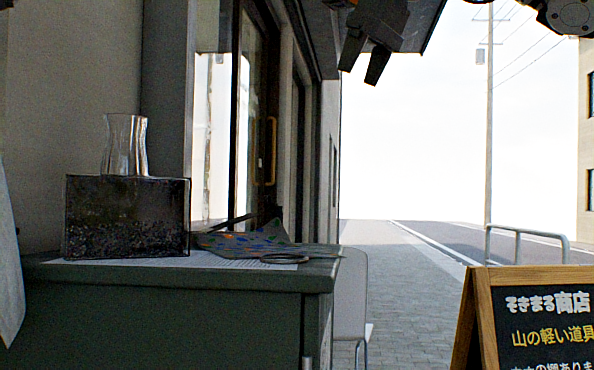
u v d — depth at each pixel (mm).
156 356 614
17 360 628
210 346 608
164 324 613
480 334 1384
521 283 1443
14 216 711
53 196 803
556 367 1415
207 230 1010
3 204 551
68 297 624
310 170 5181
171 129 1110
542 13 780
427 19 4466
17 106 712
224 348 607
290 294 601
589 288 1501
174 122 1109
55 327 625
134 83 1086
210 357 608
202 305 610
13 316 560
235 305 607
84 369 621
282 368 601
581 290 1493
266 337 603
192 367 610
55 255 720
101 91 947
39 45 757
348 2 849
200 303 610
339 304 2119
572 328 1456
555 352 1425
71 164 852
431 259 9929
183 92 1108
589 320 1476
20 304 574
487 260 5713
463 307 1467
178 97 1109
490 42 22503
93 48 914
